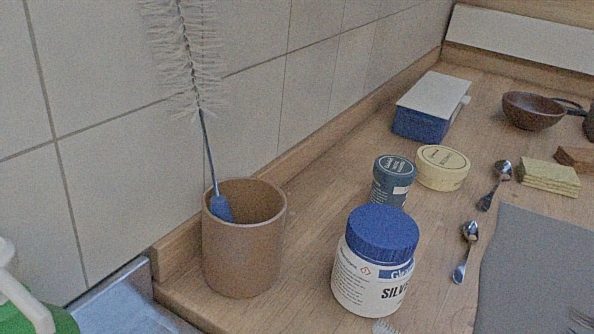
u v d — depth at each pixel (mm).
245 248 408
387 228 422
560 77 1170
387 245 400
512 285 509
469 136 859
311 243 534
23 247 303
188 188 447
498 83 1178
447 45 1288
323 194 628
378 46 804
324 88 657
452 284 501
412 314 456
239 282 433
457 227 596
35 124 278
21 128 271
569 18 1105
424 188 674
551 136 906
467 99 853
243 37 436
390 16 801
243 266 421
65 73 283
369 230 416
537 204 671
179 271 471
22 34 251
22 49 254
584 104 1109
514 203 666
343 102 750
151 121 367
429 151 696
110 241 376
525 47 1147
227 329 415
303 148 648
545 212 654
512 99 962
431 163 662
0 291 231
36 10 253
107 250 377
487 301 482
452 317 459
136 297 419
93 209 346
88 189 334
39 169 292
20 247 301
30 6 250
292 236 541
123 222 381
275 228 415
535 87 1185
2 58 247
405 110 796
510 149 830
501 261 543
